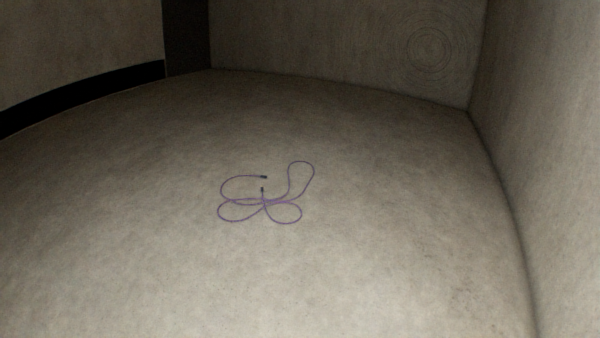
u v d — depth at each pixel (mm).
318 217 658
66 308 319
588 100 296
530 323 310
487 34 1348
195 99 1697
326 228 622
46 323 268
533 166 564
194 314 390
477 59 1581
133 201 665
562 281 278
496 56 1119
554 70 464
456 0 1454
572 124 367
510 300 378
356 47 2104
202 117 1342
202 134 1127
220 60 3017
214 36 2889
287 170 860
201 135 1116
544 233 414
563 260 301
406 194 758
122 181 753
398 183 814
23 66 1106
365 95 1937
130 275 440
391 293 447
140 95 1903
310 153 987
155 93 1934
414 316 394
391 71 2040
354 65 2196
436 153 1039
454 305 401
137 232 557
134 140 1059
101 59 1802
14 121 1159
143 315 365
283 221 640
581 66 316
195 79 2444
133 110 1504
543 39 524
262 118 1335
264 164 898
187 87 2088
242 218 642
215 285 455
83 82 1710
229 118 1328
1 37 813
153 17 2135
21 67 1090
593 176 264
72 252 452
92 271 422
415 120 1447
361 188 784
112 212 610
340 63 2258
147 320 358
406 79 2000
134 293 403
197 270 483
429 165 935
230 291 447
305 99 1717
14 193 595
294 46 2418
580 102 331
